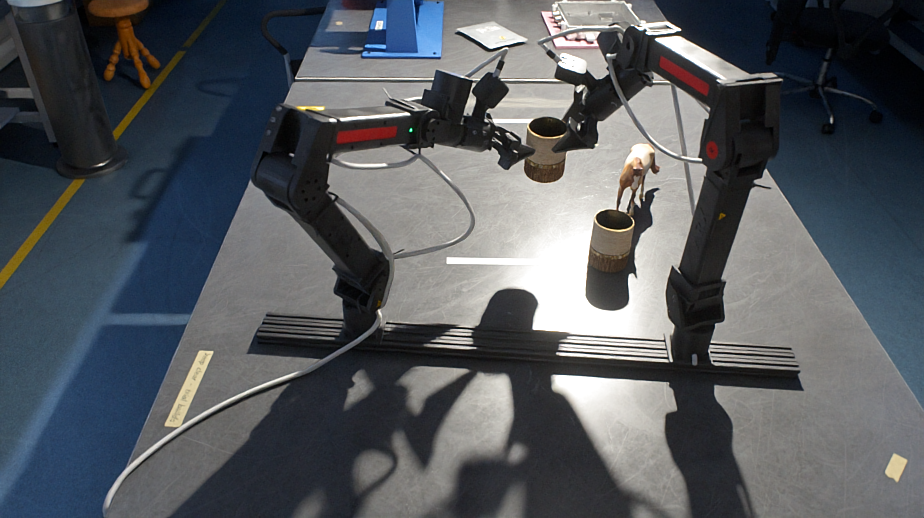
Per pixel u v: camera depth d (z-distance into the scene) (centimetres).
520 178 165.6
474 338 121.2
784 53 456.1
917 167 343.0
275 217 152.2
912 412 111.2
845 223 304.3
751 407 111.9
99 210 306.5
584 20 242.6
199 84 409.1
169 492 98.7
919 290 269.2
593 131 121.2
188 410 110.4
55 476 200.3
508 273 137.9
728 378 116.8
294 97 198.7
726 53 454.4
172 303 259.3
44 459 204.8
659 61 106.3
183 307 257.7
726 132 92.4
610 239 133.2
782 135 367.0
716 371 117.0
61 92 305.4
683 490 99.9
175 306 258.1
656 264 140.6
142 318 252.8
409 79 210.2
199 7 514.3
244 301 130.7
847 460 104.0
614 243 133.6
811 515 96.8
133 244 287.4
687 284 109.4
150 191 318.8
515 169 168.8
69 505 193.1
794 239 147.7
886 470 102.5
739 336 124.6
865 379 116.8
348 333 119.2
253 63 433.6
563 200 158.5
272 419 109.2
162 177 328.3
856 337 124.6
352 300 116.1
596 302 131.5
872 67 440.5
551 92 202.8
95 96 316.7
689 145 179.1
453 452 104.7
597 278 137.0
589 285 135.3
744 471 102.4
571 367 118.5
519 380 116.1
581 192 161.2
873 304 262.6
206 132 363.1
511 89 204.1
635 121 117.0
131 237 291.1
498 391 114.2
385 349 120.3
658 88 205.9
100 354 238.5
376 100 197.6
